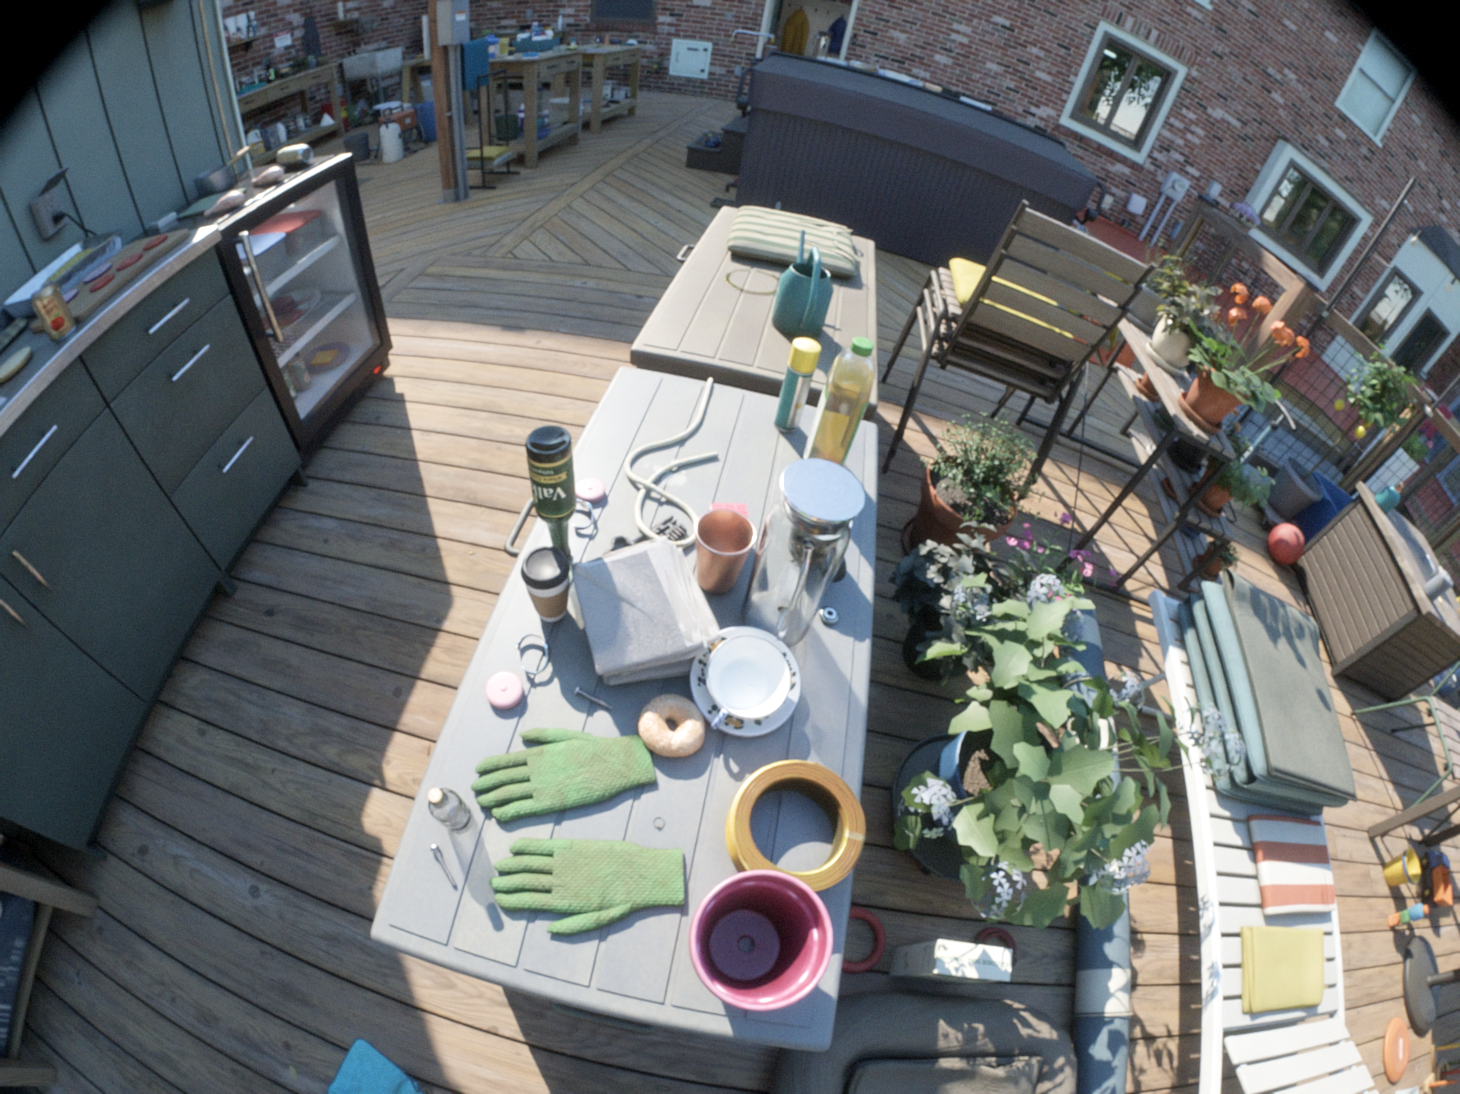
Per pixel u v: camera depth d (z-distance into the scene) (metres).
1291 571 2.305
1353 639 1.850
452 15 1.824
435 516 1.610
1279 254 4.967
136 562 0.968
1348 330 1.720
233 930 0.977
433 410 1.841
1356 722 1.857
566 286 2.374
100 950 0.843
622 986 0.606
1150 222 5.578
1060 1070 0.969
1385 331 4.850
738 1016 0.608
